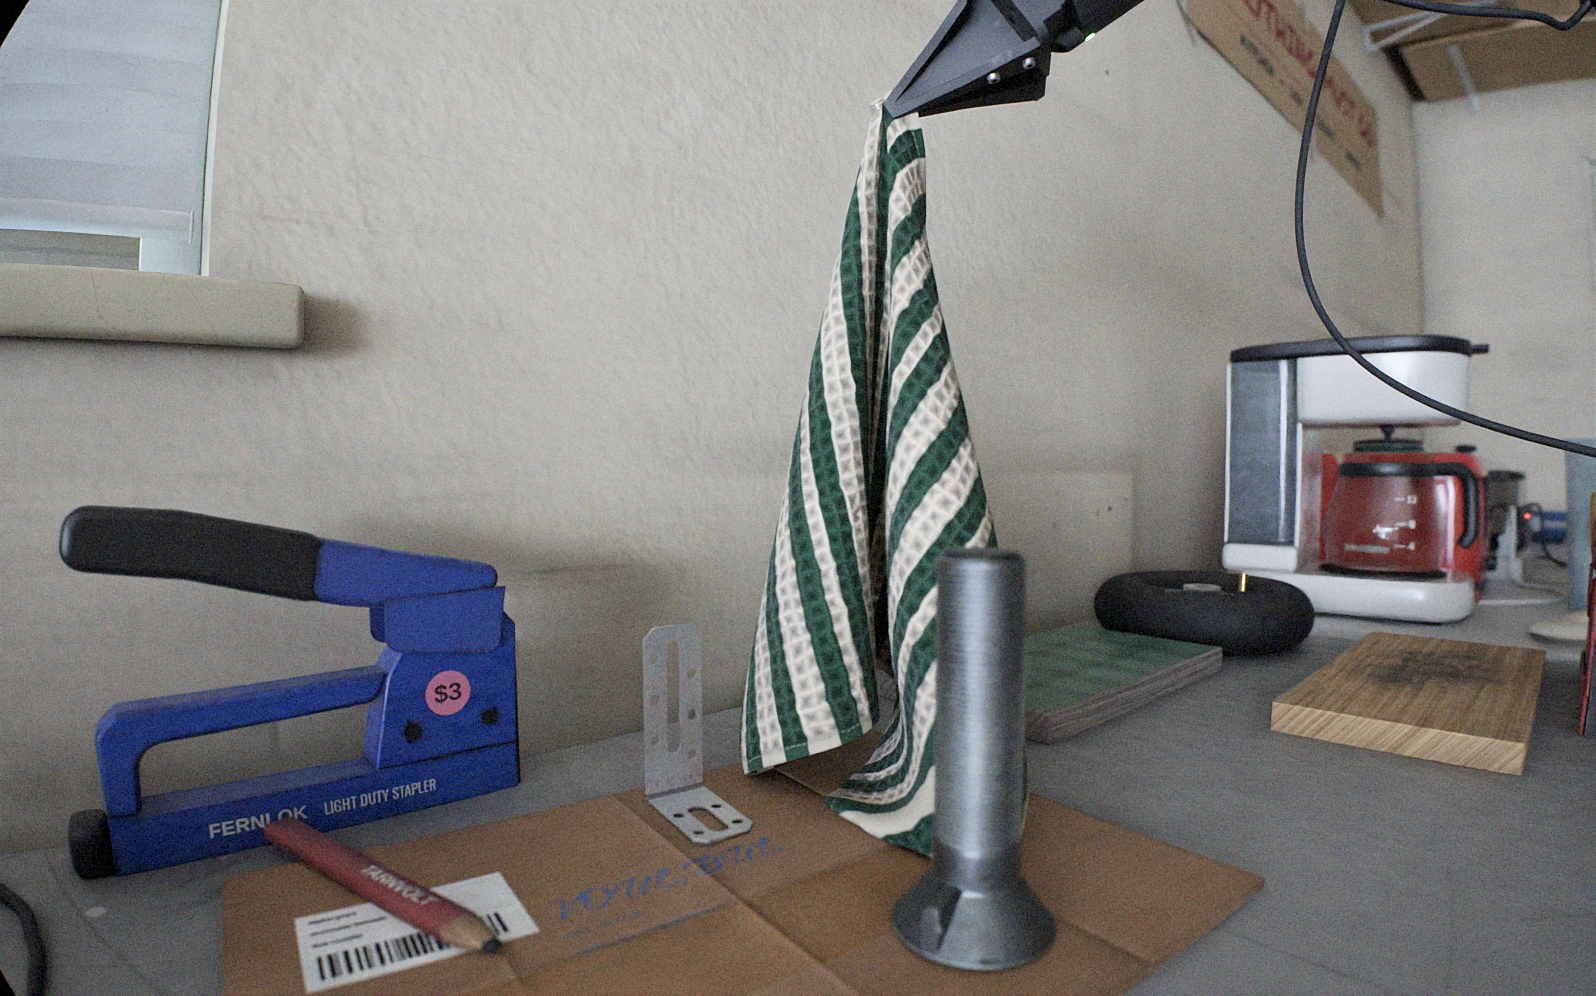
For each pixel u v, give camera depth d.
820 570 0.381
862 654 0.382
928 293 0.384
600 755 0.451
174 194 0.401
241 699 0.318
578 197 0.516
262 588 0.321
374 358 0.438
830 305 0.398
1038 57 0.366
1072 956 0.250
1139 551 1.053
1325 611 0.851
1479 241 2.252
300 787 0.332
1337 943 0.252
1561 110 2.018
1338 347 0.829
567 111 0.507
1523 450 2.196
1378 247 1.950
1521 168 2.136
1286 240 1.431
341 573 0.343
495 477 0.488
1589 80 1.929
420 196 0.450
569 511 0.521
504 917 0.273
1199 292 1.160
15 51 0.328
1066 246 0.908
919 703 0.342
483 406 0.481
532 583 0.506
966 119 0.780
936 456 0.357
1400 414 0.797
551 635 0.515
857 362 0.394
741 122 0.600
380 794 0.356
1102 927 0.267
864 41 0.683
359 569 0.348
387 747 0.358
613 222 0.533
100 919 0.249
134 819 0.286
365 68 0.424
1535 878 0.275
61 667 0.341
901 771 0.379
